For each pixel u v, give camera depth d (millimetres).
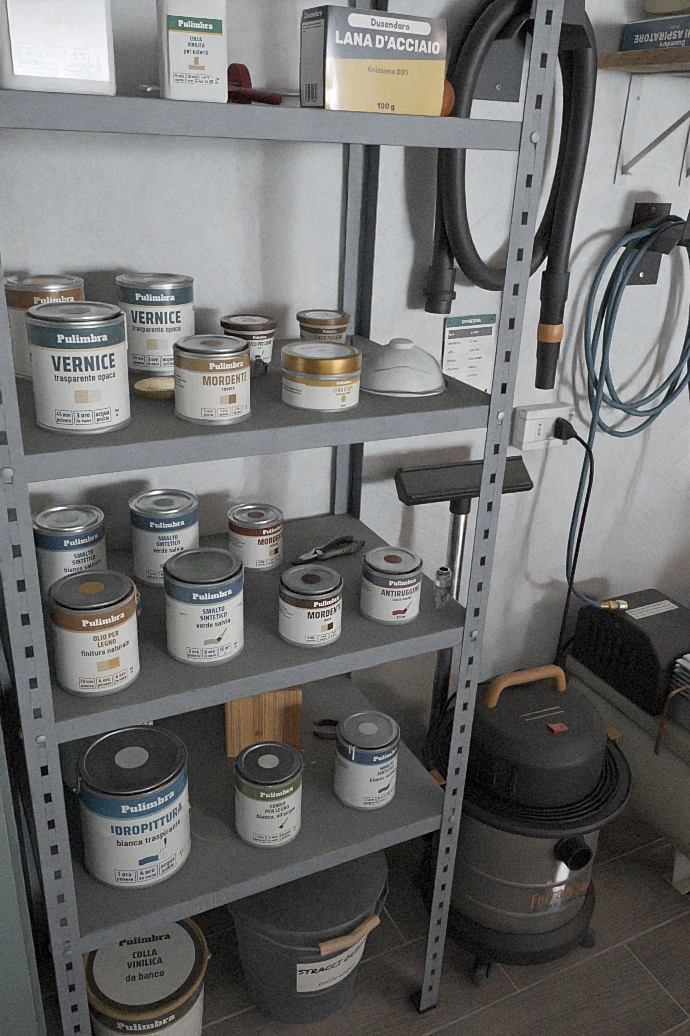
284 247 1317
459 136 909
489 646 1868
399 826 1308
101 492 1337
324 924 1354
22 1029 1099
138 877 1170
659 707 1709
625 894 1788
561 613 1937
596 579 1944
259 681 1072
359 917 1377
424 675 1813
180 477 1387
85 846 1188
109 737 1213
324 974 1423
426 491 1450
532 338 1601
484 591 1185
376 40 879
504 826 1404
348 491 1527
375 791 1322
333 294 1383
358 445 1481
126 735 1218
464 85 1240
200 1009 1415
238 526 1294
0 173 1109
